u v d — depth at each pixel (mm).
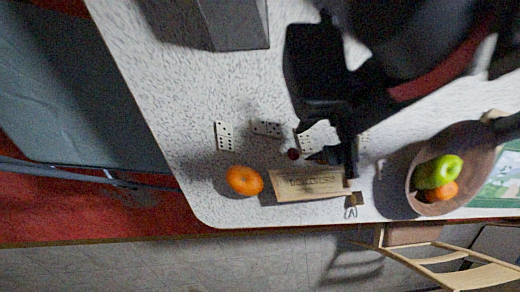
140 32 174
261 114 234
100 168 412
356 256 1335
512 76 279
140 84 194
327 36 98
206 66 198
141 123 370
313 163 286
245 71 207
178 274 1058
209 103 216
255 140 250
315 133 262
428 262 672
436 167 272
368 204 359
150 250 929
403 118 278
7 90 307
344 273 1422
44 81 310
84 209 754
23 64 295
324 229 1112
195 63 195
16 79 302
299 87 106
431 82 109
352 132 173
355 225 1155
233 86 212
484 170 319
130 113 357
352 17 80
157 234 890
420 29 74
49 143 356
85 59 306
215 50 192
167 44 182
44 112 331
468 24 80
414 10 67
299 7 188
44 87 314
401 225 716
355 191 324
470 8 73
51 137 351
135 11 167
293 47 96
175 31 179
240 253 1073
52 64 302
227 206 295
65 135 354
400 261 672
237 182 241
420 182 305
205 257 1032
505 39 86
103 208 769
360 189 335
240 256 1086
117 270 952
